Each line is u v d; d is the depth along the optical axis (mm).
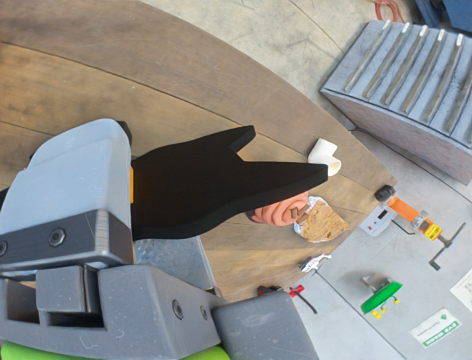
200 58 137
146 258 121
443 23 1049
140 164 143
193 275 112
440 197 1089
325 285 1477
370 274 1215
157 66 129
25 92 96
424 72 737
